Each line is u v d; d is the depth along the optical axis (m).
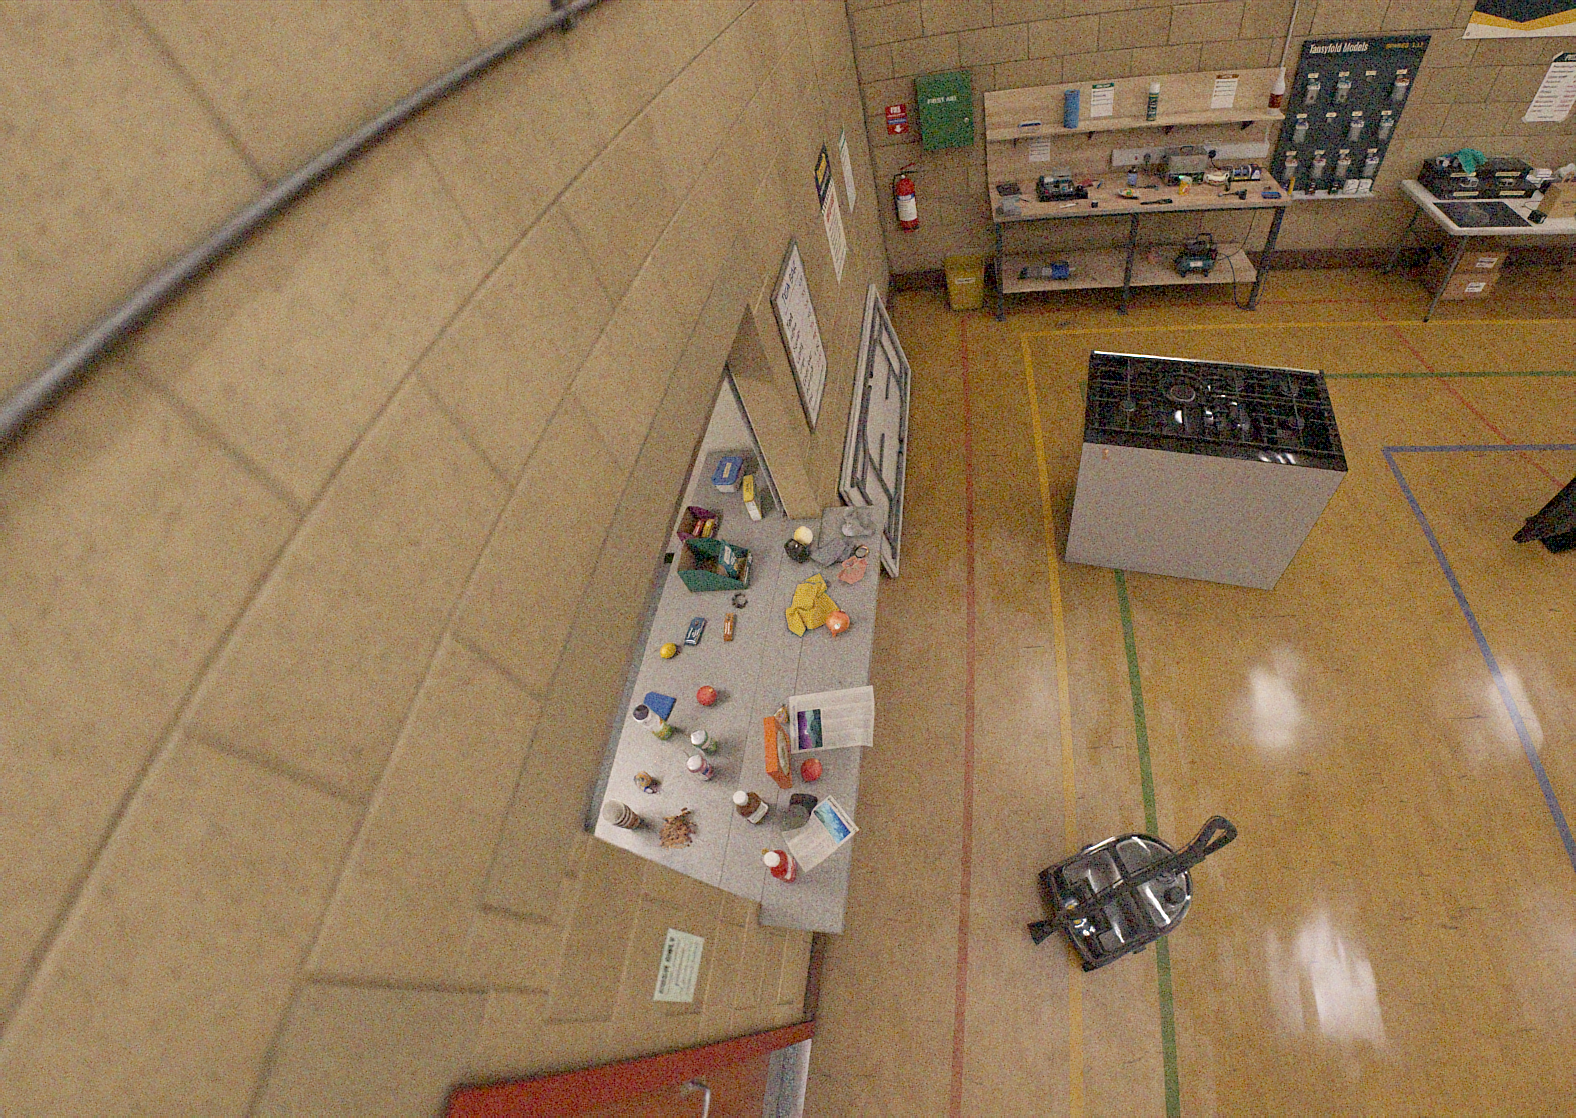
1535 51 2.865
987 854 2.554
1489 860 2.027
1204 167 3.648
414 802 0.662
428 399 0.697
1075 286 4.307
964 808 2.689
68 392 0.354
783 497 2.544
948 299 4.929
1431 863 2.084
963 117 3.804
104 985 0.355
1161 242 4.423
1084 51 3.458
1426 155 3.489
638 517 1.195
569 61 0.925
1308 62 3.218
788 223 2.194
